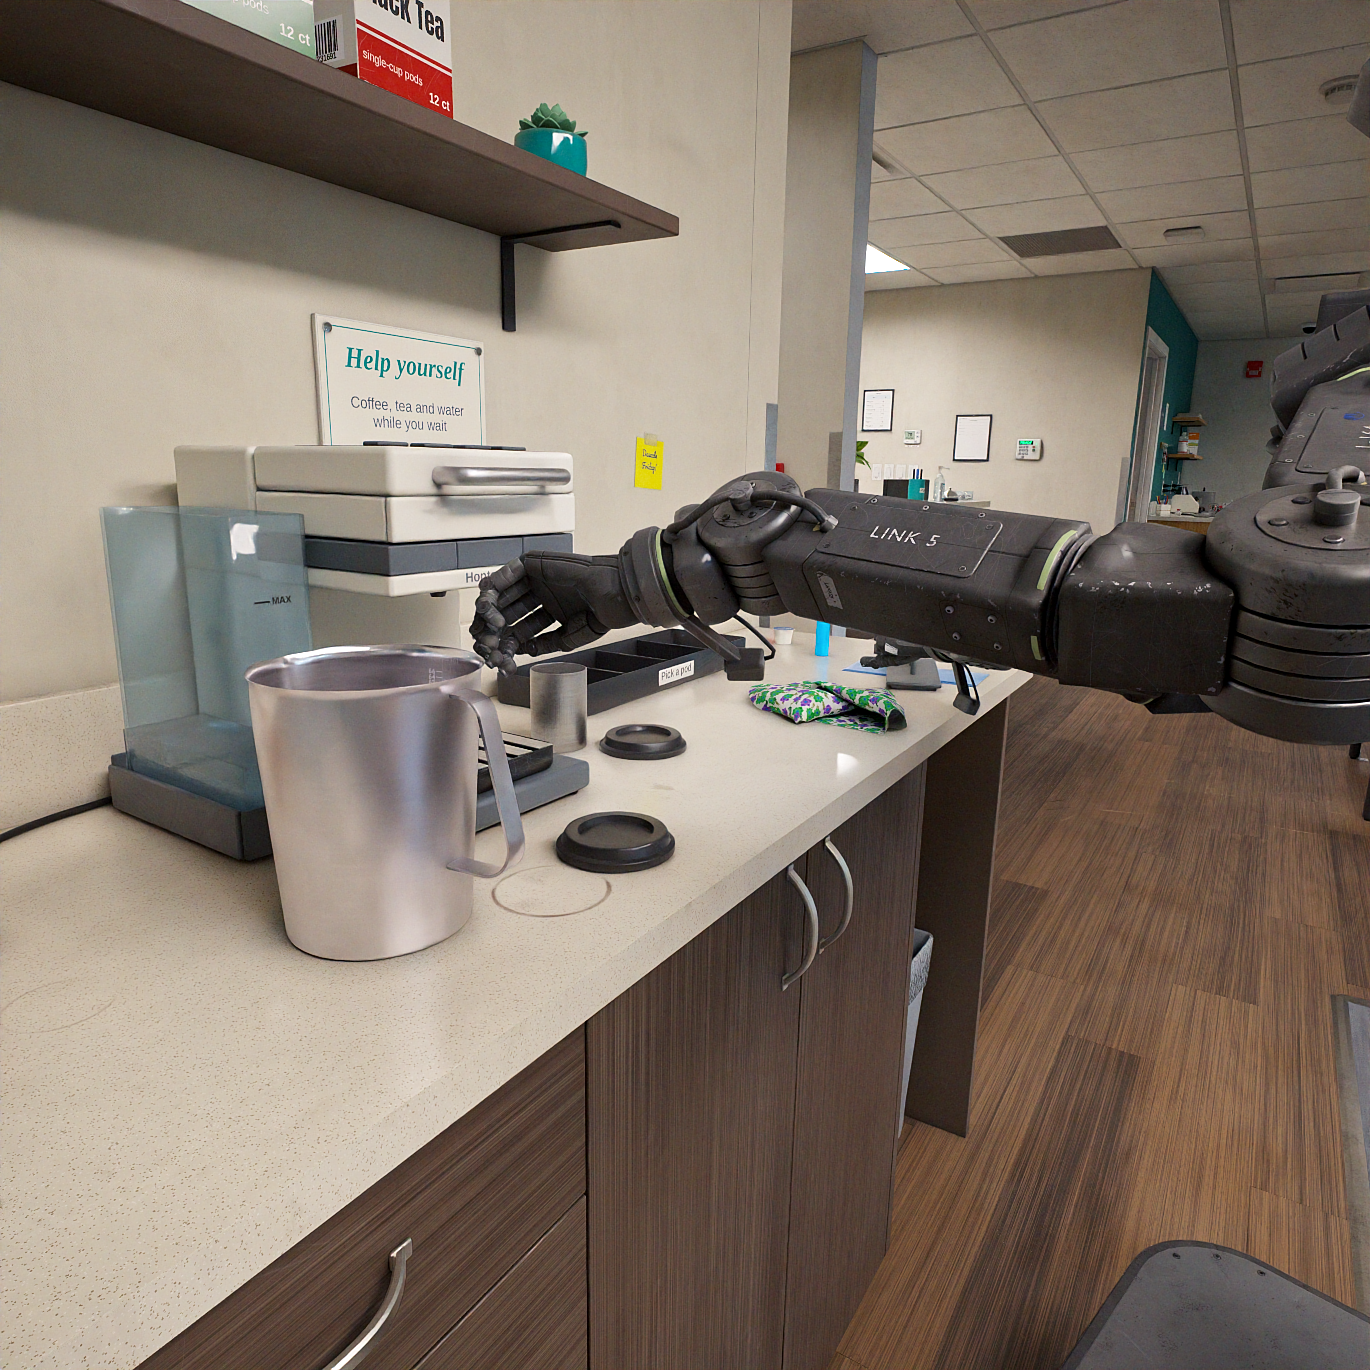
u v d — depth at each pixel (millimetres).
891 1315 1364
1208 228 4784
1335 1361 1031
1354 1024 2118
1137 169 3894
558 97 1211
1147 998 2208
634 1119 683
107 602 822
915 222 4778
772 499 547
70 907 627
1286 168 3860
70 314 768
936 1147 1706
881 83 3082
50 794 781
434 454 687
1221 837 3210
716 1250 837
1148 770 3931
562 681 967
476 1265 548
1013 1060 1964
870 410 6741
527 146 1038
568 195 975
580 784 856
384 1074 462
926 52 2849
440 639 909
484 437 1169
